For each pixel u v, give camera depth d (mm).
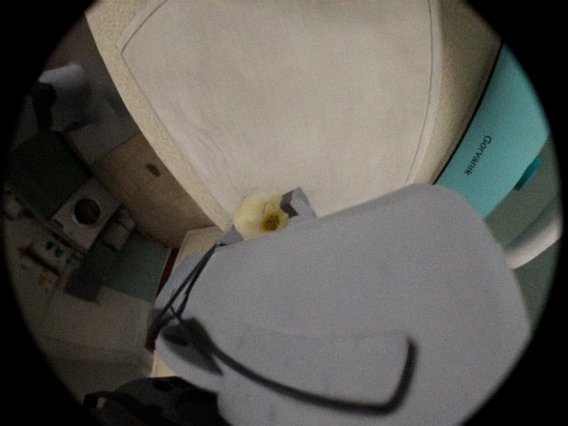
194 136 72
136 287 1344
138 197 1123
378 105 58
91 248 625
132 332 885
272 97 60
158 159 843
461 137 51
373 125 69
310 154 89
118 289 1013
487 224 78
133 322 998
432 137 67
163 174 963
